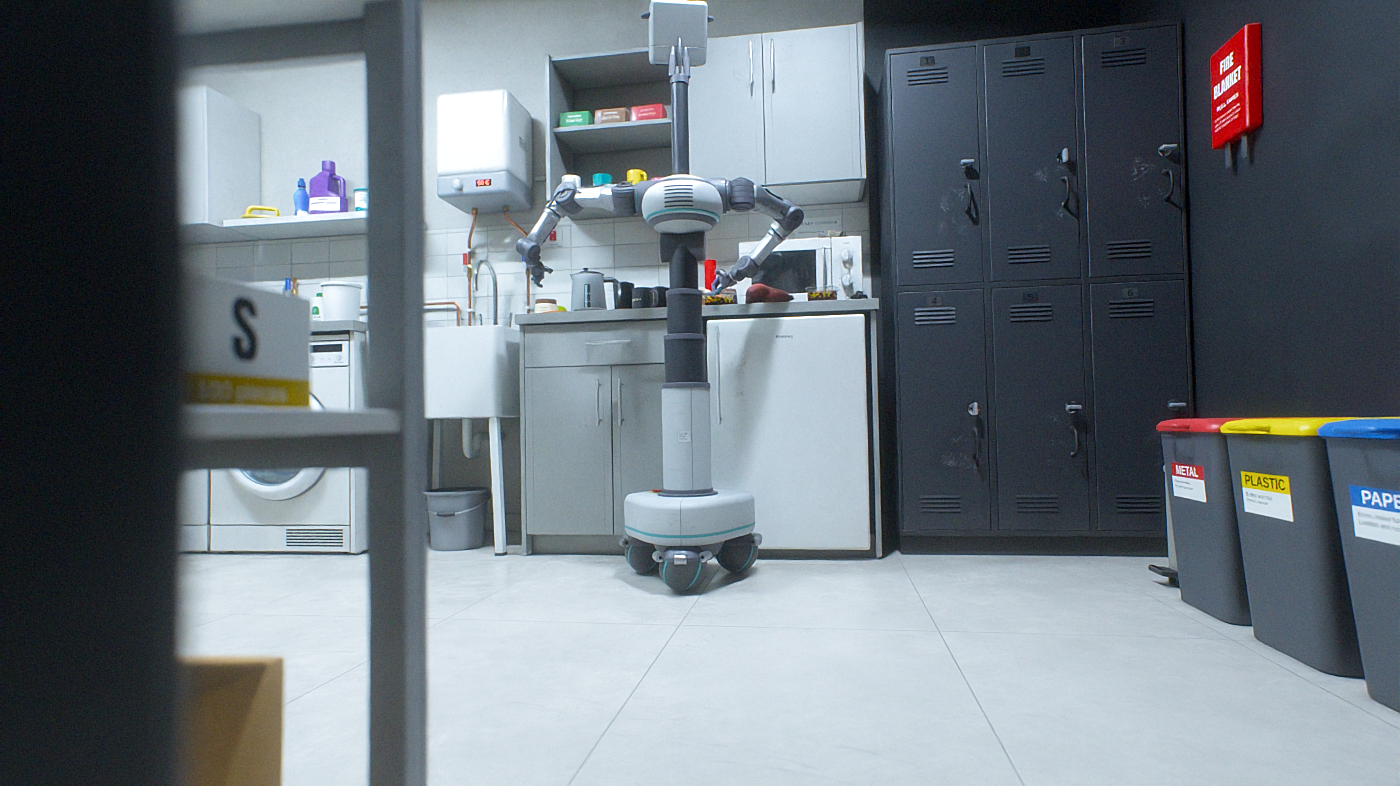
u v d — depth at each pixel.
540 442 2.619
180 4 0.119
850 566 2.326
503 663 1.442
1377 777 0.957
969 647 1.483
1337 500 1.236
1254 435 1.443
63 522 0.093
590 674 1.370
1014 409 2.442
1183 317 2.367
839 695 1.241
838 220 3.037
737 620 1.723
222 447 0.589
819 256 2.649
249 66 0.599
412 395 0.557
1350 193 1.687
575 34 3.256
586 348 2.602
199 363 0.437
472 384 2.644
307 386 0.525
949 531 2.465
